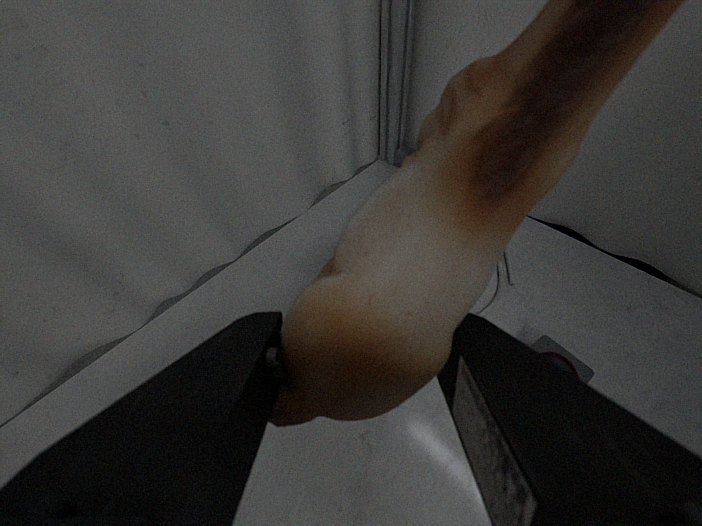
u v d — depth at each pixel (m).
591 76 0.052
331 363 0.080
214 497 0.058
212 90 0.272
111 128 0.236
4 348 0.268
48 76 0.199
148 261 0.315
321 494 0.242
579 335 0.303
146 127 0.246
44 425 0.291
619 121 0.281
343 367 0.079
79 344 0.320
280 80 0.306
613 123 0.284
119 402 0.069
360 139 0.458
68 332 0.302
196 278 0.380
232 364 0.081
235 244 0.386
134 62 0.221
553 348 0.273
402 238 0.078
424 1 0.334
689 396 0.264
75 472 0.053
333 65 0.345
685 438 0.246
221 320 0.345
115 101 0.225
